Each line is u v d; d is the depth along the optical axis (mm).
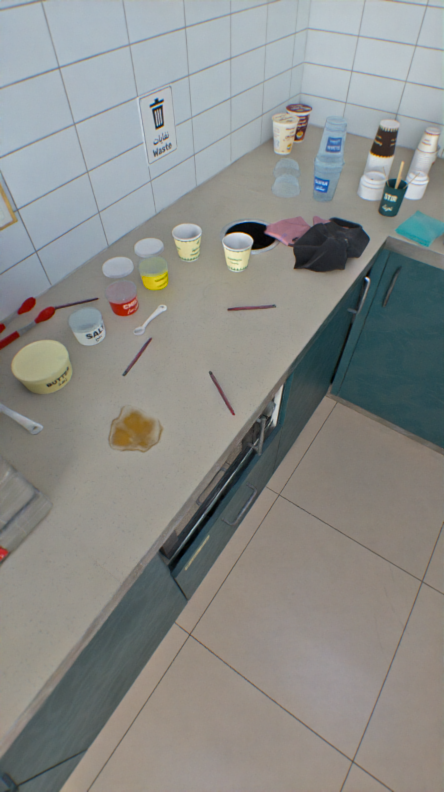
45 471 666
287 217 1134
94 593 553
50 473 663
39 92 719
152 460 677
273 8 1140
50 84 728
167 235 1082
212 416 730
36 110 730
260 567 1415
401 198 1089
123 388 769
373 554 1437
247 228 1137
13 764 610
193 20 927
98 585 560
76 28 716
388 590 1364
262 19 1124
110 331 862
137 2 789
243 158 1367
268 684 1207
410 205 1176
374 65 1301
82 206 922
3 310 874
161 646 1270
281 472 1635
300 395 1231
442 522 1504
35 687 487
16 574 568
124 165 967
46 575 567
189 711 1167
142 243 1049
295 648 1264
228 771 1083
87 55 759
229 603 1346
